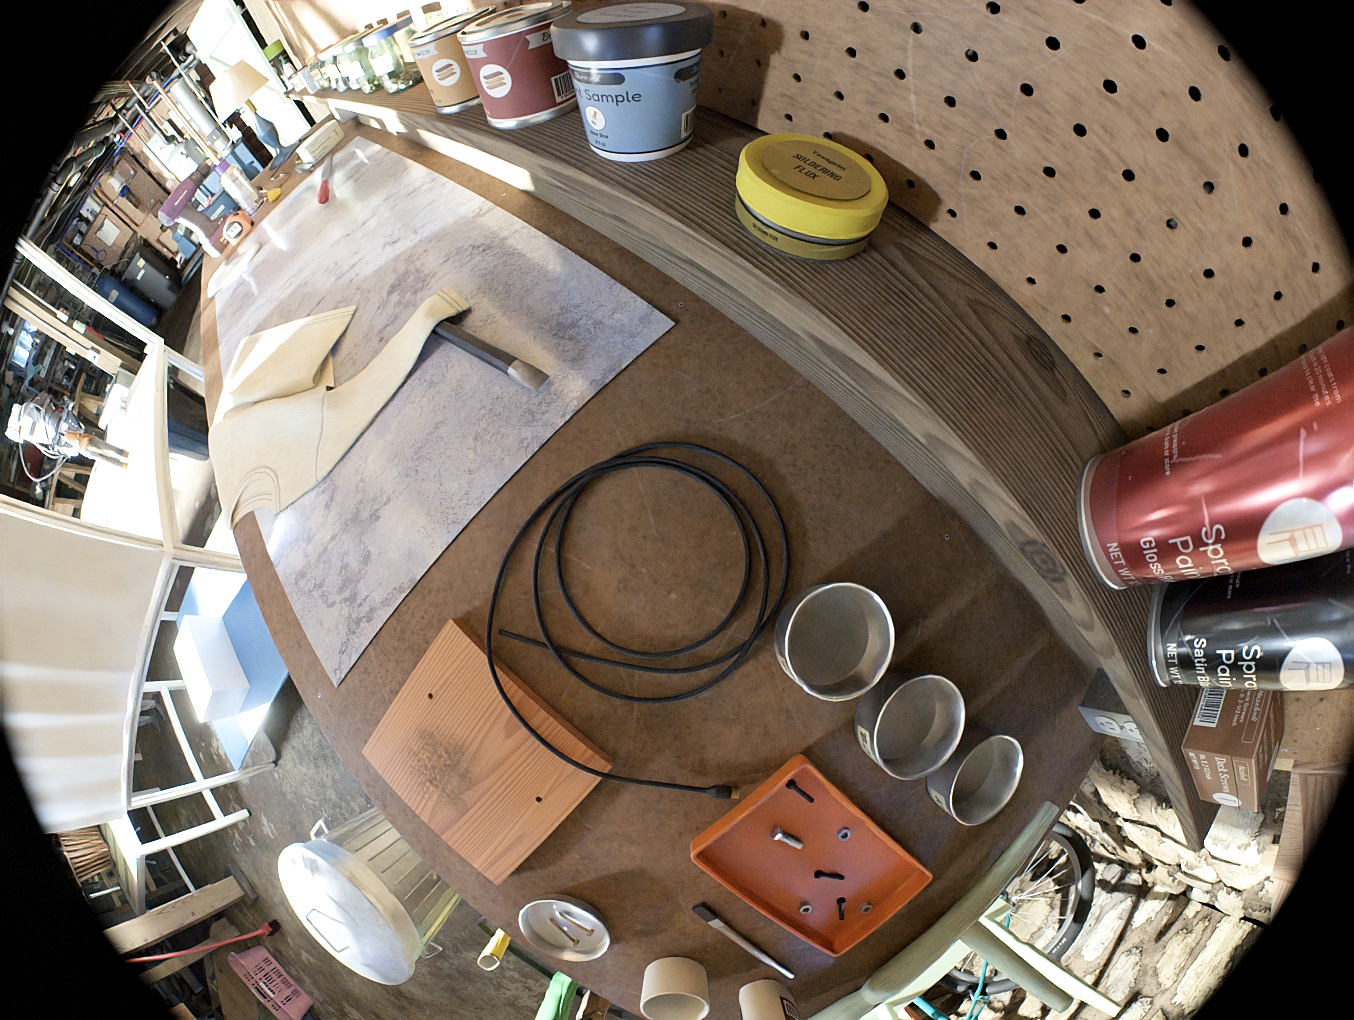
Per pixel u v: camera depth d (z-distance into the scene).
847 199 0.122
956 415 0.134
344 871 0.480
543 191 0.385
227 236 0.427
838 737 0.285
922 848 0.256
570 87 0.166
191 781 0.876
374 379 0.347
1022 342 0.143
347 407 0.339
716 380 0.348
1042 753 0.270
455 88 0.172
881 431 0.321
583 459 0.333
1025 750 0.272
